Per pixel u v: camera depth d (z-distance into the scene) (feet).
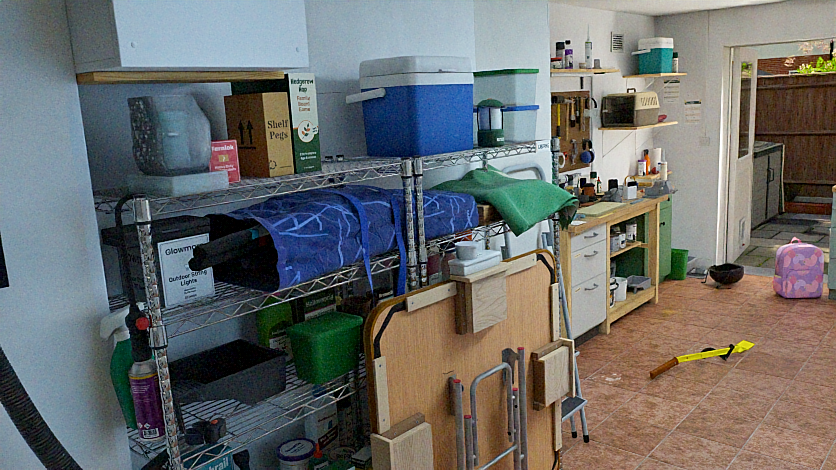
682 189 21.202
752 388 12.679
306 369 6.056
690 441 10.896
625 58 19.551
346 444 7.278
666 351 14.689
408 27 8.061
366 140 7.141
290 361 6.523
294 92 5.603
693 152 20.783
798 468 9.974
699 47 20.131
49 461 4.071
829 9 17.854
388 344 6.190
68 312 4.622
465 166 9.133
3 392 3.888
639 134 20.724
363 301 6.867
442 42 8.553
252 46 4.794
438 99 6.904
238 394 5.563
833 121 29.258
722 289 18.955
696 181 20.879
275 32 4.930
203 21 4.493
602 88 18.638
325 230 5.614
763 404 12.024
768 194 27.200
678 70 20.642
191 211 6.125
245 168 5.702
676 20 20.421
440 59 6.876
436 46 8.473
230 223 6.165
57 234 4.526
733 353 14.383
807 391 12.437
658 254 17.826
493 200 7.619
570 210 8.490
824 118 29.455
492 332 7.356
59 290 4.566
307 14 6.918
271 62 4.926
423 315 6.508
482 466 7.177
